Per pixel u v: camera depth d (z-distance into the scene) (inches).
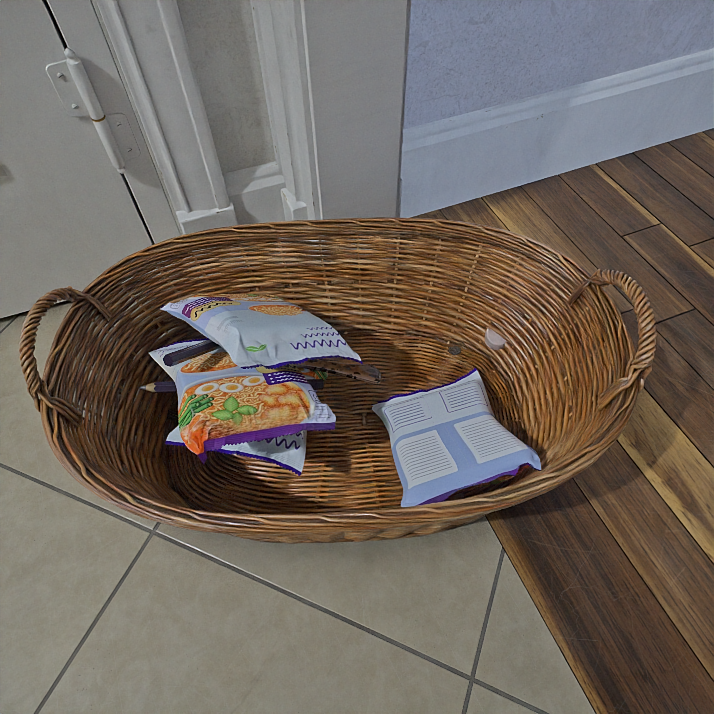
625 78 31.26
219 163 25.62
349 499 21.92
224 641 19.25
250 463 22.88
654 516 21.78
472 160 30.96
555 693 18.31
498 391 24.82
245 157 25.91
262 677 18.61
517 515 21.81
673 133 36.27
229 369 19.59
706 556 20.89
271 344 18.53
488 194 33.66
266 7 20.25
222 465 22.76
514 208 32.90
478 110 29.19
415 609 19.81
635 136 34.98
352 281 24.80
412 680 18.52
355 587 20.26
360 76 20.86
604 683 18.48
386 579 20.41
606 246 30.88
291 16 18.89
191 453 23.25
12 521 21.85
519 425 23.88
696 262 30.04
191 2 20.33
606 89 31.22
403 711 18.02
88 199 24.57
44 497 22.41
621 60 30.55
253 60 22.71
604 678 18.56
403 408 23.00
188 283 23.23
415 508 15.54
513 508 21.98
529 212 32.67
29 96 20.68
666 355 26.38
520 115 30.04
